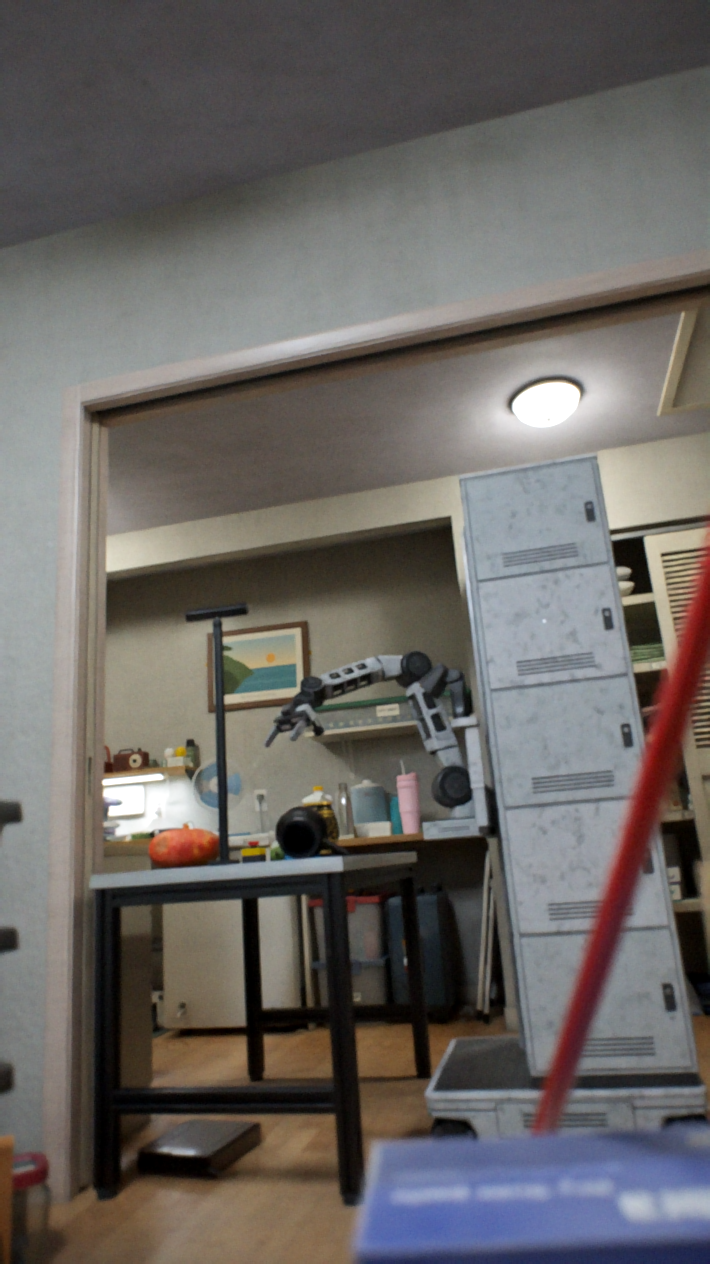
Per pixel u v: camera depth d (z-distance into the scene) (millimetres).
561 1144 624
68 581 2180
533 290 2063
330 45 2004
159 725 4524
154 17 1903
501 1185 556
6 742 2113
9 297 2508
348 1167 1689
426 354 2220
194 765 4360
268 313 2258
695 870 3706
